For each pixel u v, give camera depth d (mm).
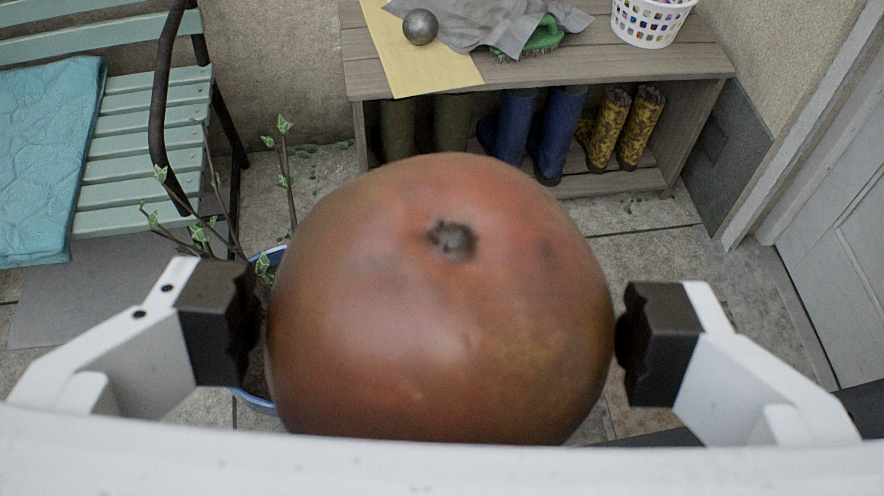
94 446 62
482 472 63
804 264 1440
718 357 95
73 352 85
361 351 91
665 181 1581
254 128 1593
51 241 940
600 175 1579
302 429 102
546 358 94
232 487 59
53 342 1306
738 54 1335
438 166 108
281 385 102
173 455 62
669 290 108
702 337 97
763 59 1247
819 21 1051
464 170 106
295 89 1510
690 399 102
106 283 1405
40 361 82
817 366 1365
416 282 93
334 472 62
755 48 1268
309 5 1317
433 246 97
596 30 1290
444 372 89
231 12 1292
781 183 1313
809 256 1418
